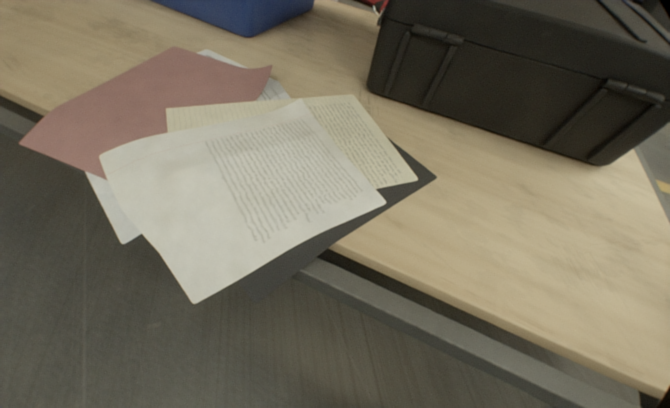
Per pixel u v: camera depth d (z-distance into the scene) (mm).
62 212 490
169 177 318
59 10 536
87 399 340
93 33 498
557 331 265
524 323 266
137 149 336
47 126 348
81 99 380
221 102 418
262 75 464
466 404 391
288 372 386
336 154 378
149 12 583
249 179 326
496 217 348
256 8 536
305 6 685
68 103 371
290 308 441
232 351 393
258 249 295
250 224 301
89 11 549
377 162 380
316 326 429
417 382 400
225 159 337
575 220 363
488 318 276
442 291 276
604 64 350
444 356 427
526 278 298
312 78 501
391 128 437
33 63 418
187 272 324
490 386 409
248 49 539
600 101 377
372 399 379
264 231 298
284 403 364
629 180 436
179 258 323
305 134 392
